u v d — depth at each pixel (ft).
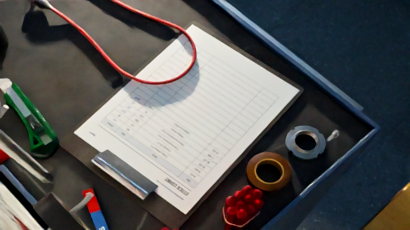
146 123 2.698
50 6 2.987
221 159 2.616
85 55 2.887
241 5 6.936
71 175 2.584
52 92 2.784
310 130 2.678
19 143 2.654
